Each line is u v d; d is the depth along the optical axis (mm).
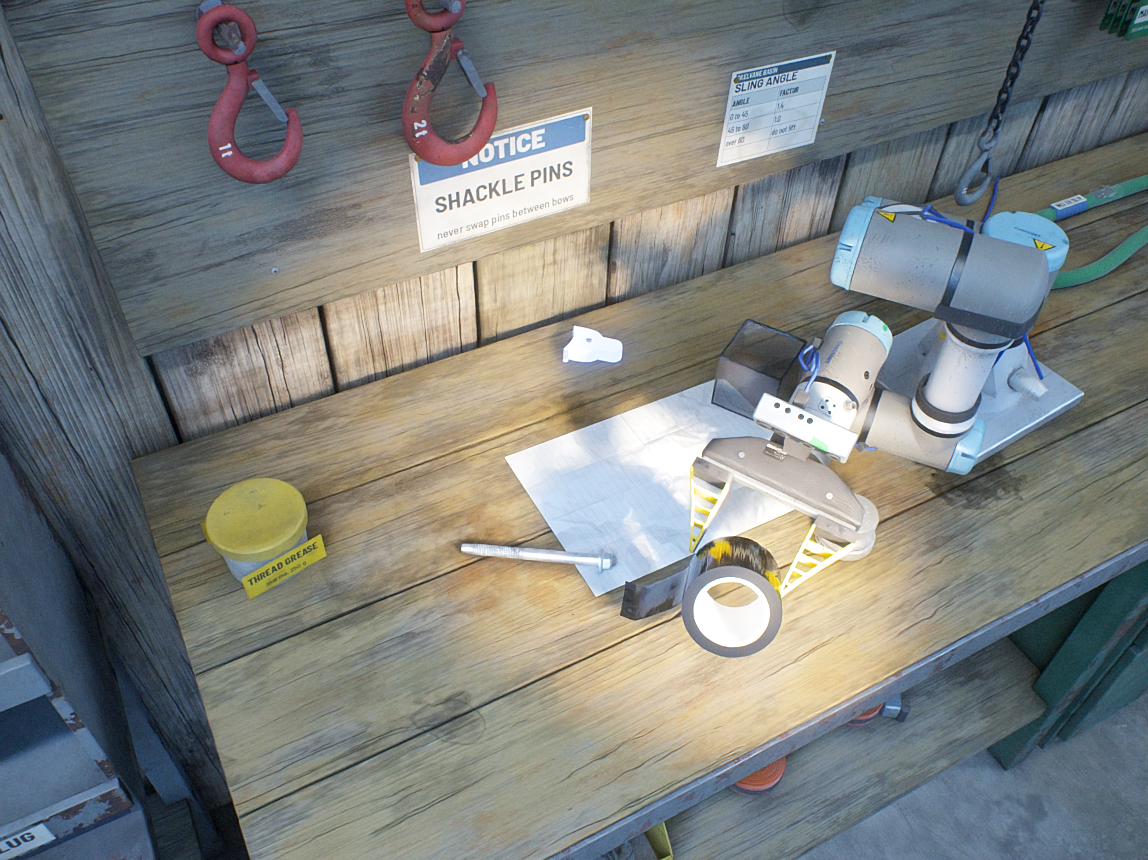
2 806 971
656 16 1017
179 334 993
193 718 1487
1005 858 1702
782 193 1343
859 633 954
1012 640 1749
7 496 918
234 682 899
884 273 857
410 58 917
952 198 1490
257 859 792
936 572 1006
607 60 1023
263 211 948
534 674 913
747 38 1093
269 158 915
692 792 852
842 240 862
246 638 931
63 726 1031
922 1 1184
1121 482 1099
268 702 887
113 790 951
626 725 881
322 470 1079
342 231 1006
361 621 948
